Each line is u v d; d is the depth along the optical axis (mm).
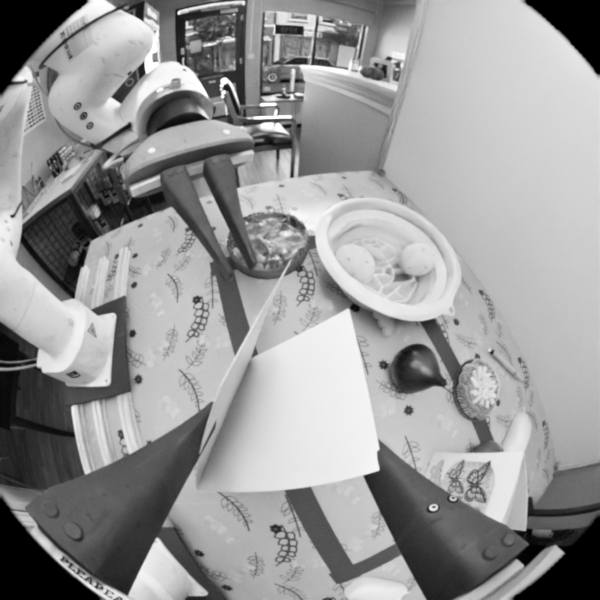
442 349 358
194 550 150
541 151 190
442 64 263
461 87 267
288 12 1318
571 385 213
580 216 162
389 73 682
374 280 407
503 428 274
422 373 267
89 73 51
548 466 198
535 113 154
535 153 205
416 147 483
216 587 107
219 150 148
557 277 247
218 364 317
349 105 832
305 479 74
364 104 741
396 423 290
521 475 102
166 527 153
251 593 111
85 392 228
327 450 83
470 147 341
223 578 125
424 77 331
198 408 279
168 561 106
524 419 254
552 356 272
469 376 312
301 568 156
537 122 162
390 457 64
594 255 151
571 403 203
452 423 288
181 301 364
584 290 186
